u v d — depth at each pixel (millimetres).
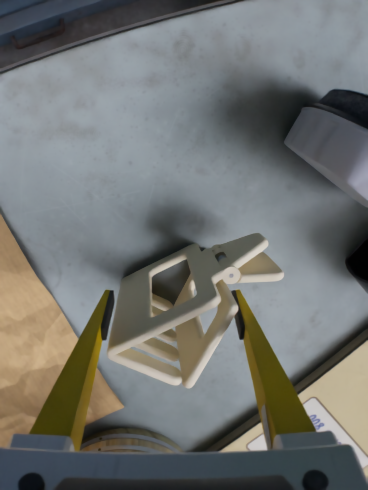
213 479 78
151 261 278
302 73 254
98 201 265
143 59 245
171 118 255
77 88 246
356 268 283
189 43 244
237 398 312
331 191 276
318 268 289
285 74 254
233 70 251
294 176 271
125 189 264
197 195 269
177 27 241
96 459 94
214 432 319
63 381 142
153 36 241
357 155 179
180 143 260
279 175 270
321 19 246
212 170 266
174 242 276
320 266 289
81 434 134
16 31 832
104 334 179
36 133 250
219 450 309
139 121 254
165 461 94
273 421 126
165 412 310
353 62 254
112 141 256
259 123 260
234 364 304
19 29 827
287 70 253
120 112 252
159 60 246
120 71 245
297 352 306
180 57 246
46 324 281
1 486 84
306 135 220
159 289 284
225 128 260
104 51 241
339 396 305
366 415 312
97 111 250
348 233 285
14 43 854
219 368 303
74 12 840
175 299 286
